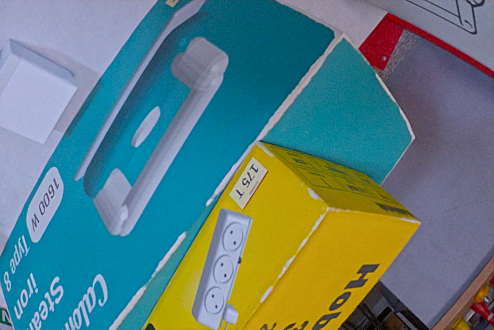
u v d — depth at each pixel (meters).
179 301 0.199
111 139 0.251
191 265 0.198
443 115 1.645
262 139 0.190
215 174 0.196
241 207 0.183
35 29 0.235
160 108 0.233
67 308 0.230
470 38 0.240
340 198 0.175
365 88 0.212
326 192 0.172
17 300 0.270
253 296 0.173
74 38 0.257
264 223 0.175
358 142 0.236
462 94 1.623
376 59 1.702
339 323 0.245
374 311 3.739
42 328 0.241
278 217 0.171
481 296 1.379
